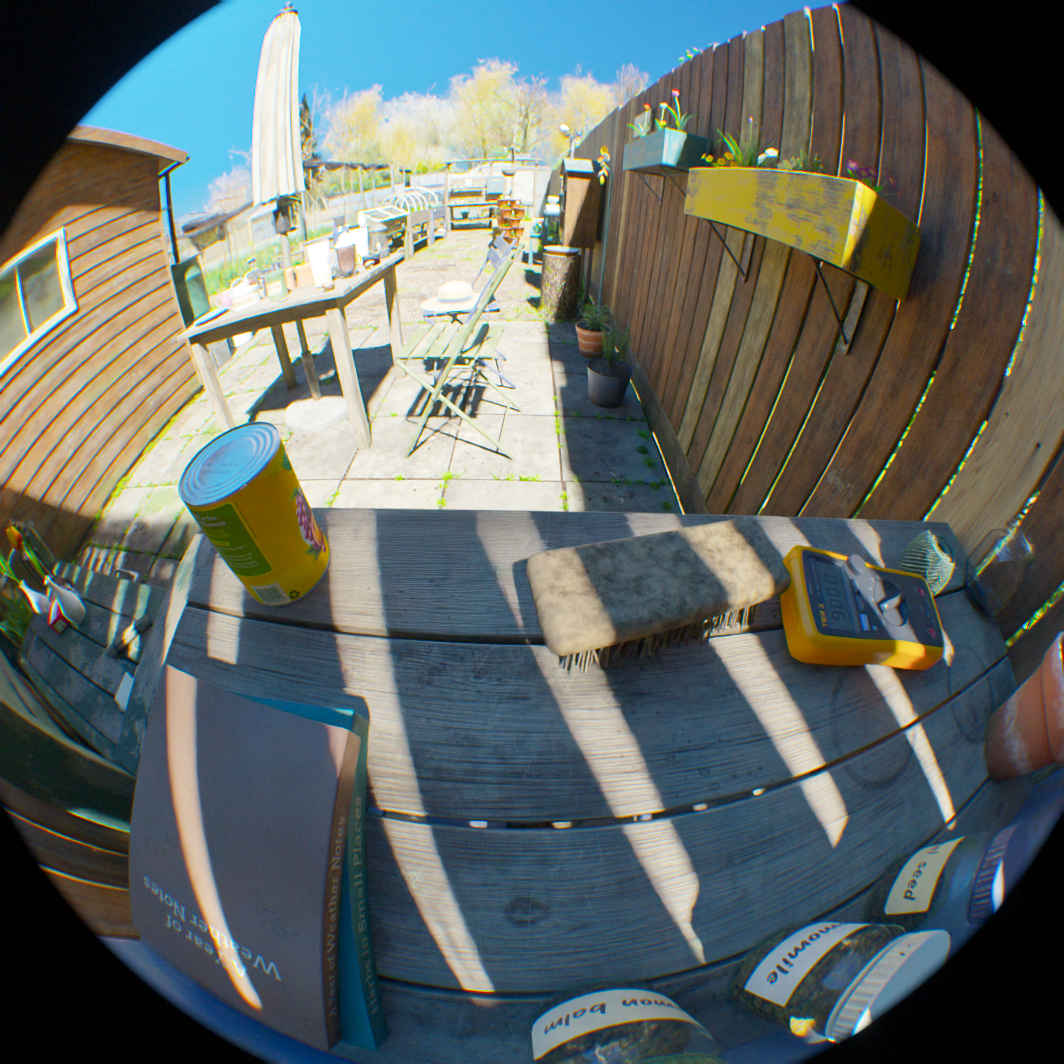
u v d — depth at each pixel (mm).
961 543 303
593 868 138
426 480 1504
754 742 181
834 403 598
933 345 314
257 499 178
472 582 256
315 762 132
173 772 105
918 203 220
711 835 145
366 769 167
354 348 2445
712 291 1067
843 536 296
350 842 123
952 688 174
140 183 723
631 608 196
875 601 202
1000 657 176
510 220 4736
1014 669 162
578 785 171
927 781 128
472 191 7464
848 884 98
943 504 342
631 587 205
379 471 1536
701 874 130
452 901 122
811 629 193
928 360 333
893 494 456
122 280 1037
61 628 413
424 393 1965
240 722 136
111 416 1301
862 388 511
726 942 94
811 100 296
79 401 986
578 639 187
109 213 618
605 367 1840
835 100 232
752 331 873
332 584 247
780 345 759
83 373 966
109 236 732
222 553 187
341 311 1184
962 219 147
